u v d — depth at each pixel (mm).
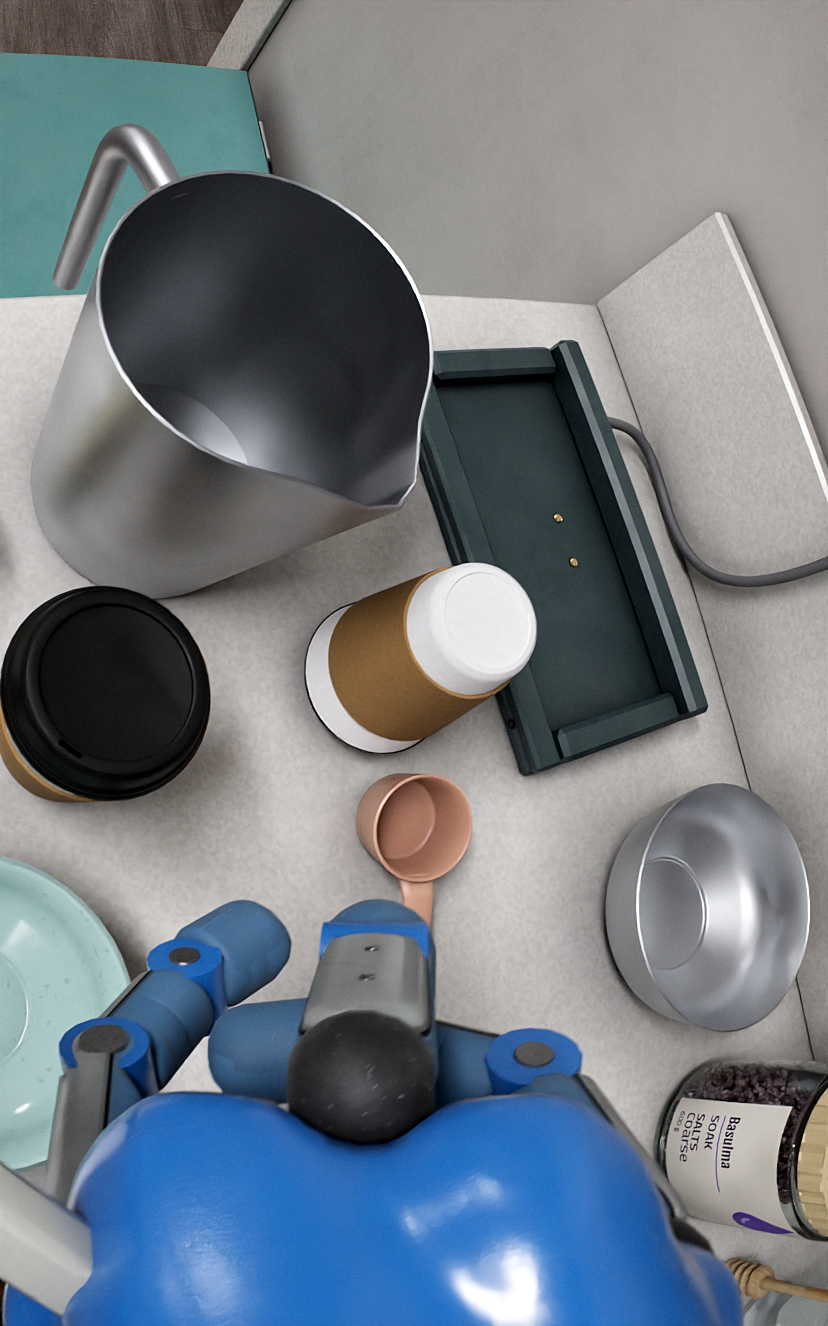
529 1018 461
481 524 495
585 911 491
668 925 510
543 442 540
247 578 448
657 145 552
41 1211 97
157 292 376
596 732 492
